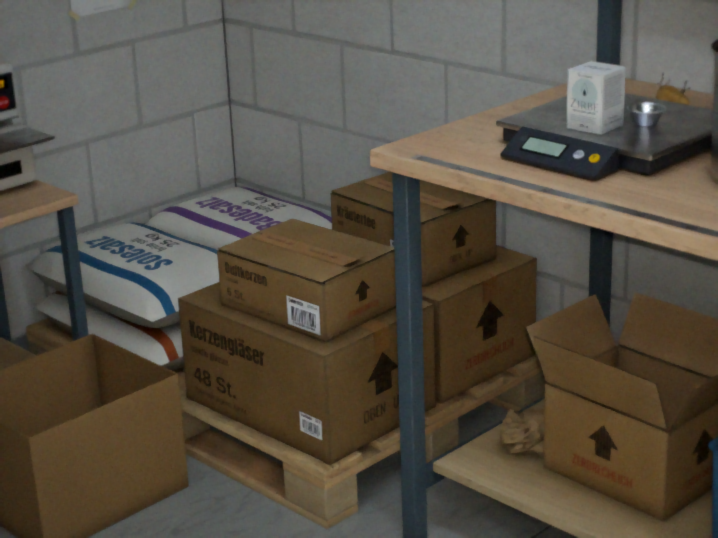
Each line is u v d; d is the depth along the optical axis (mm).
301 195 4106
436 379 3314
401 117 3708
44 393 3345
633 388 2670
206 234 3846
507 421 3042
